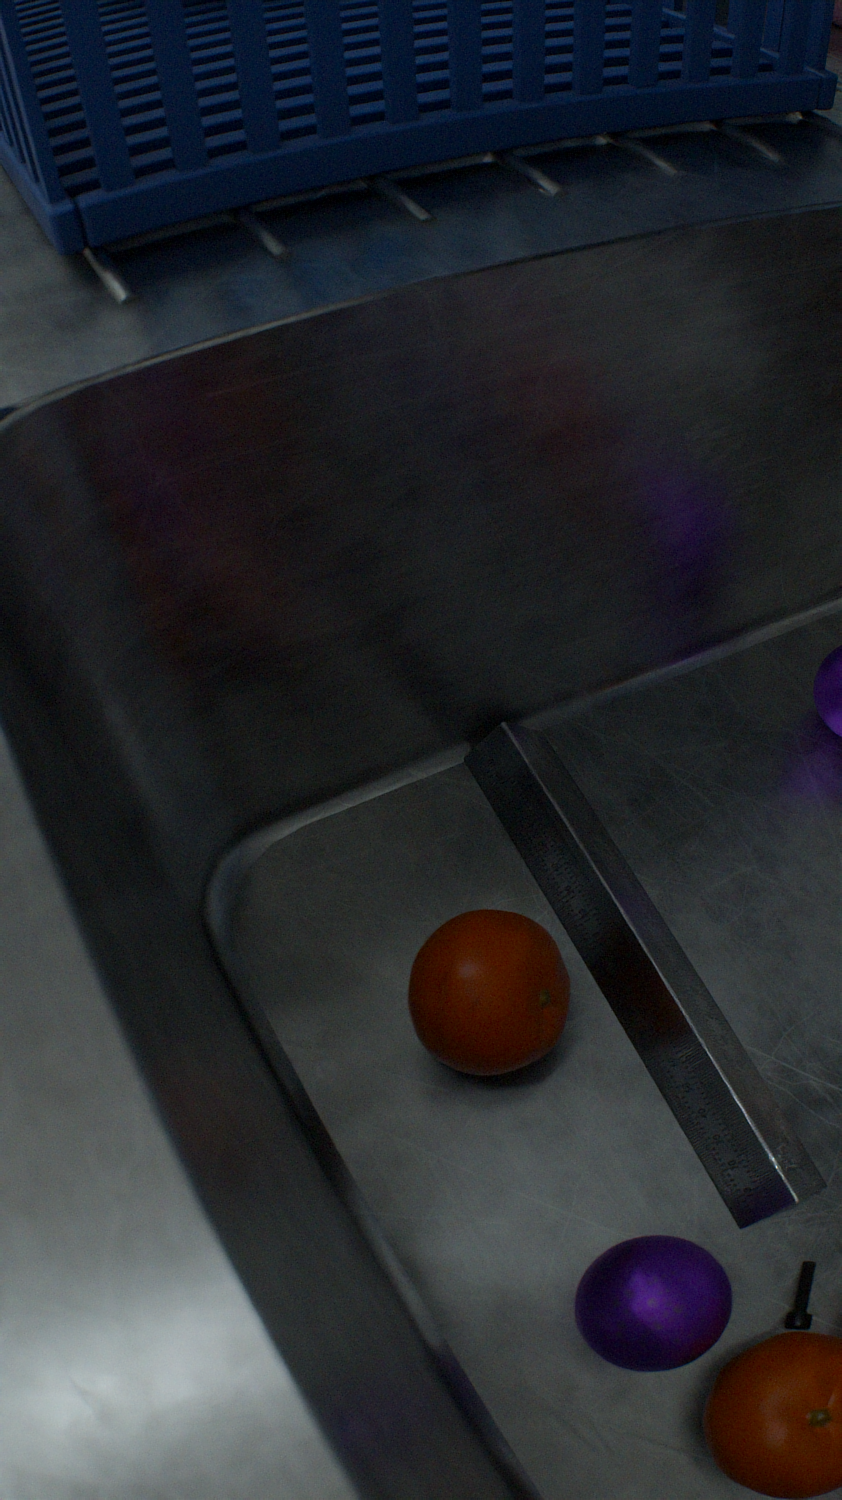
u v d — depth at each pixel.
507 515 0.326
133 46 0.348
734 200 0.274
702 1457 0.266
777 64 0.315
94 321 0.247
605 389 0.301
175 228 0.274
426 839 0.390
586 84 0.279
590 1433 0.273
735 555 0.392
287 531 0.295
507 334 0.272
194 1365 0.120
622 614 0.390
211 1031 0.242
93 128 0.235
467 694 0.387
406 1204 0.317
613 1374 0.283
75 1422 0.115
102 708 0.294
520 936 0.315
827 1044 0.339
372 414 0.275
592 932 0.360
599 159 0.291
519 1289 0.300
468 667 0.376
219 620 0.309
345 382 0.264
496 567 0.342
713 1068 0.323
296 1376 0.120
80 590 0.270
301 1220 0.207
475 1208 0.315
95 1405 0.116
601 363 0.293
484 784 0.400
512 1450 0.271
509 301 0.264
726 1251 0.303
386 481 0.296
